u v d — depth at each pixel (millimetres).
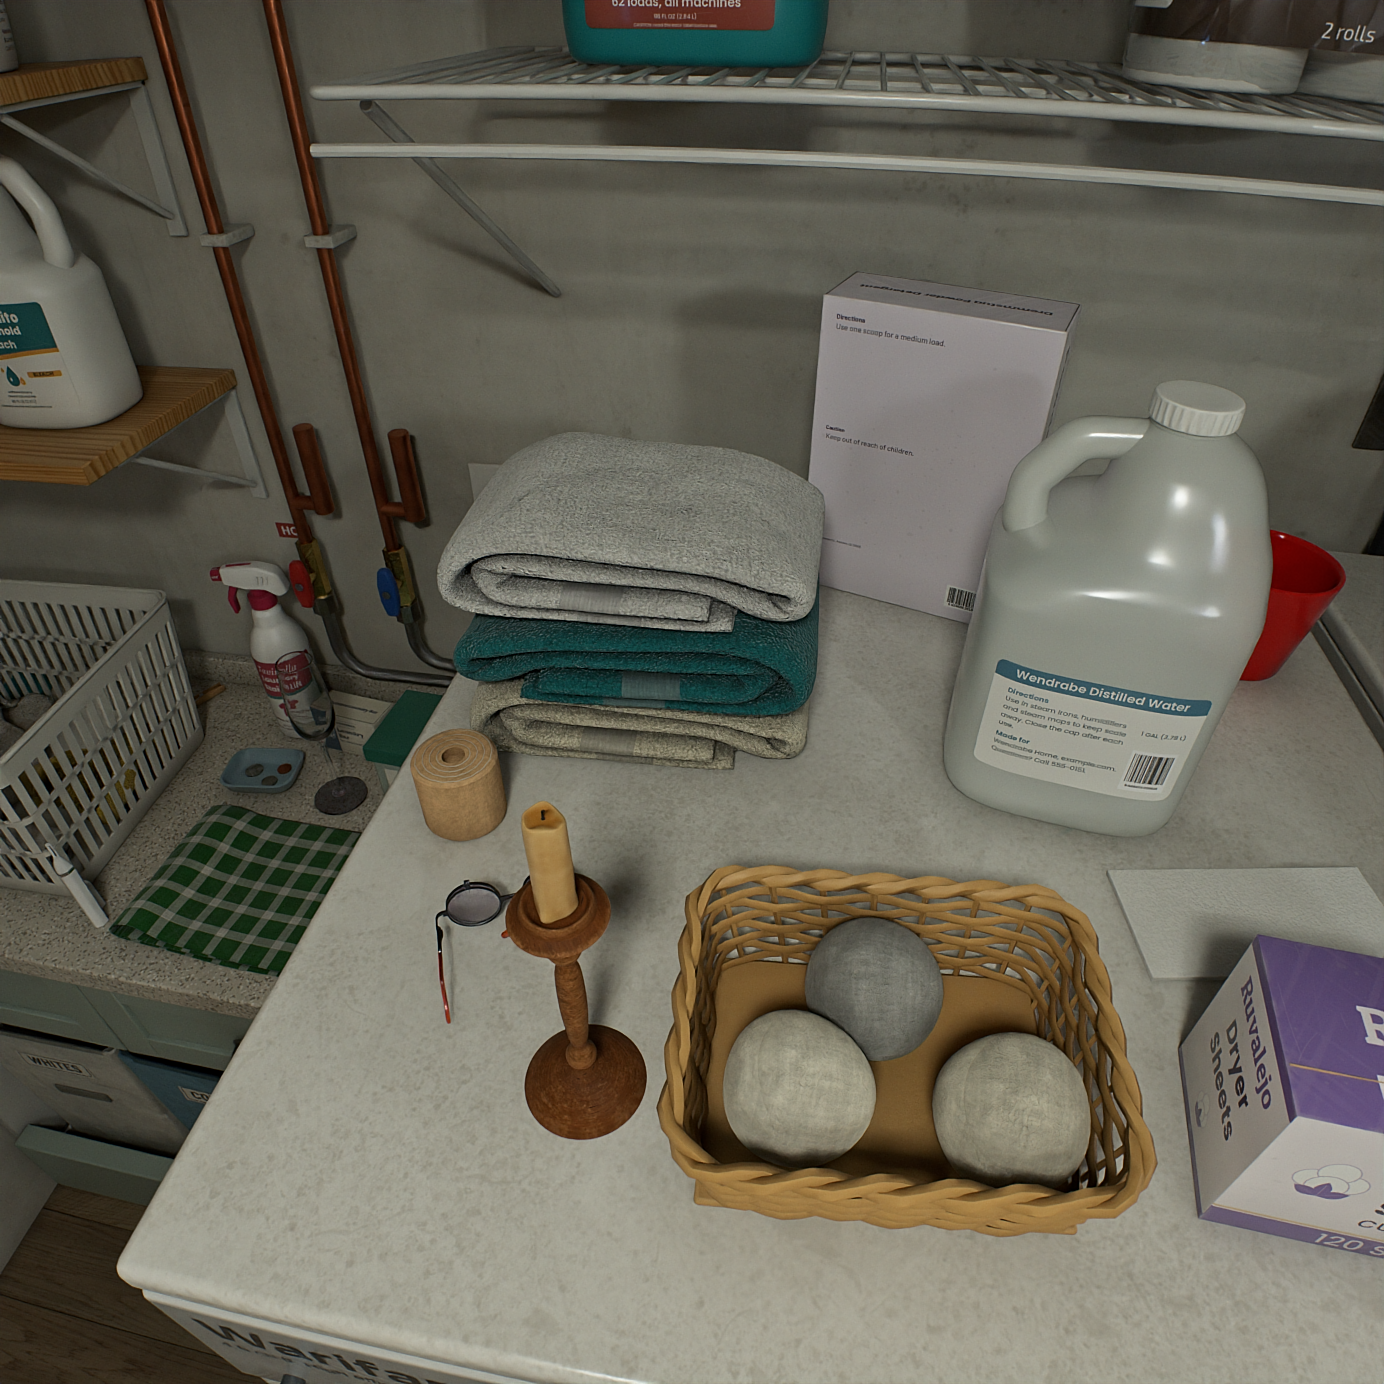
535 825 312
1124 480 465
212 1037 1053
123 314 1019
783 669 538
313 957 486
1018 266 843
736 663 541
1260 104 523
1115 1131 413
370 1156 404
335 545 1185
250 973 968
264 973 967
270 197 910
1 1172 1494
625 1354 344
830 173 819
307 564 1139
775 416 978
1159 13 534
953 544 697
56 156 913
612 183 854
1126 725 496
